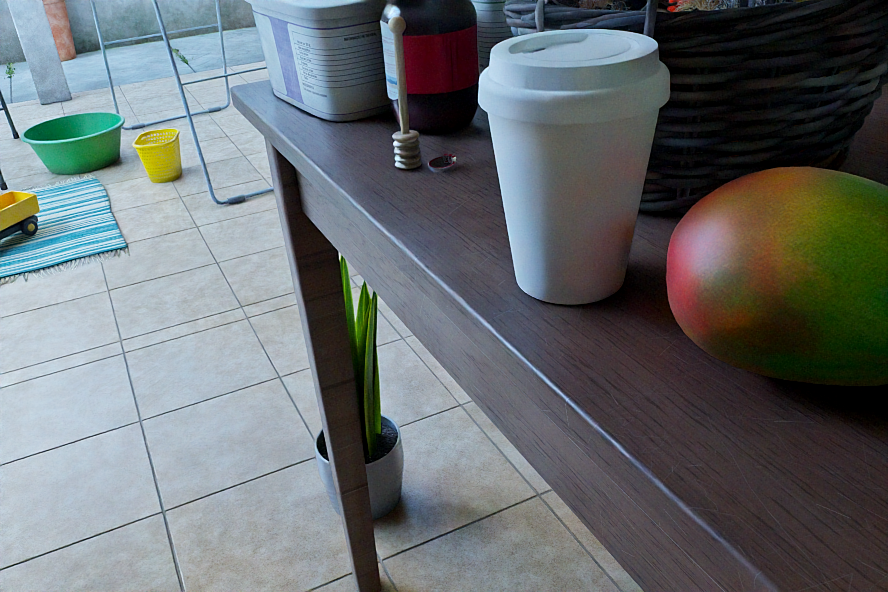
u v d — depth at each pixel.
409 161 0.600
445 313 0.450
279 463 1.502
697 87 0.423
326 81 0.702
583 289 0.405
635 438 0.319
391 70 0.656
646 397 0.342
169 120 3.571
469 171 0.593
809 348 0.301
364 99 0.717
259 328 1.941
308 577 1.259
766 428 0.319
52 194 2.839
